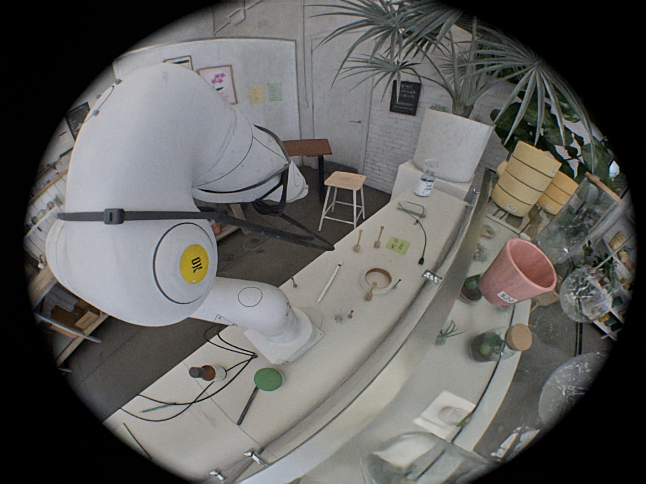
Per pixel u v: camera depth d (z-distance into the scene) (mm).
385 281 557
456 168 984
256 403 308
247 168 132
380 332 447
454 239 675
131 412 194
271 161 159
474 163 948
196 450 177
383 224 740
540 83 258
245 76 1441
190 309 76
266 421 277
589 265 939
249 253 1758
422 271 581
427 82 1164
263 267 1646
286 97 2048
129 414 186
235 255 1738
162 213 54
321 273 577
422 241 676
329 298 518
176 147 57
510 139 758
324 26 1033
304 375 369
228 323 227
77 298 897
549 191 396
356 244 628
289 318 272
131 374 792
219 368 337
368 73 1391
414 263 604
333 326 461
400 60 1101
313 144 1940
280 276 1584
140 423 180
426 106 1378
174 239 62
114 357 841
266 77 1619
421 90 1269
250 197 270
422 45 647
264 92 1781
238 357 389
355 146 2305
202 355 379
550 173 252
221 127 78
